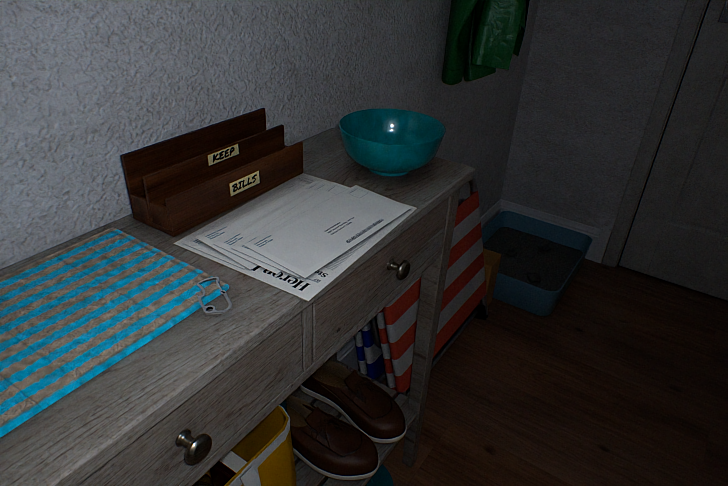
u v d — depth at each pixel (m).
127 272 0.645
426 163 0.897
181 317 0.580
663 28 1.782
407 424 1.227
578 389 1.615
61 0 0.626
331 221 0.765
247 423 0.652
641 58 1.851
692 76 1.793
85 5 0.650
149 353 0.538
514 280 1.885
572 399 1.580
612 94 1.947
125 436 0.462
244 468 0.774
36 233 0.690
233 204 0.799
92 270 0.646
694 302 2.014
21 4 0.594
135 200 0.740
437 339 1.569
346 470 1.085
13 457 0.433
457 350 1.737
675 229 2.016
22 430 0.455
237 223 0.749
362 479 1.104
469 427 1.478
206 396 0.566
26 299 0.594
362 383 1.229
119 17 0.689
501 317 1.890
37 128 0.649
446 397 1.566
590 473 1.371
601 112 1.992
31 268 0.644
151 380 0.508
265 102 0.957
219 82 0.856
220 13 0.815
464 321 1.810
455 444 1.428
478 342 1.774
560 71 2.014
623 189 2.060
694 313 1.957
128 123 0.747
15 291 0.606
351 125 0.962
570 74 1.999
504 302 1.964
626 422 1.516
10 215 0.656
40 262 0.655
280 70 0.962
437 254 1.009
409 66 1.337
